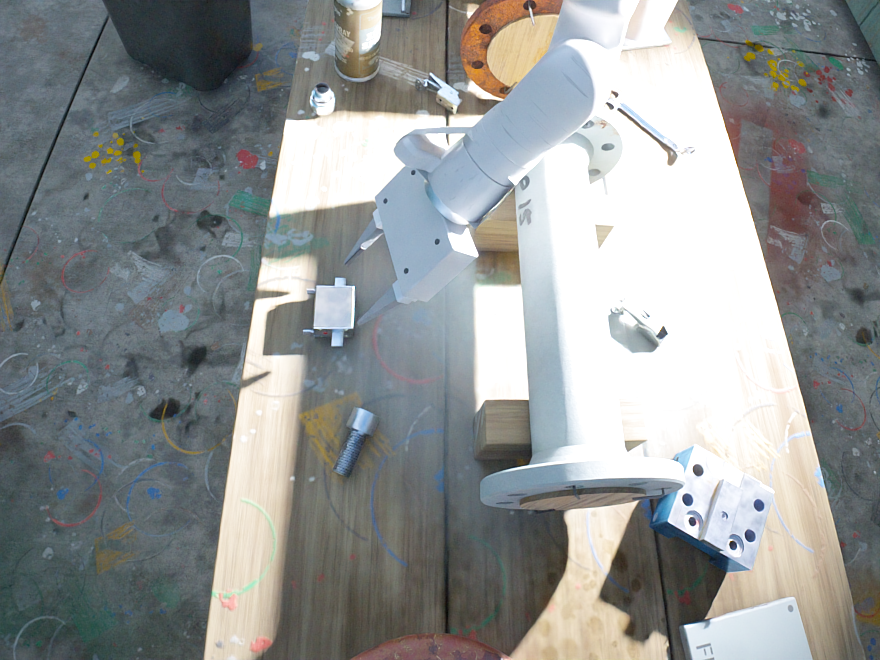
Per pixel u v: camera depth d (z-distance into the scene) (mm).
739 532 640
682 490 656
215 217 1600
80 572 1125
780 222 1925
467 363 746
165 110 1750
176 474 1260
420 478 667
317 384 702
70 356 1345
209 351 1413
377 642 574
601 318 656
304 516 625
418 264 640
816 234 1925
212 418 1335
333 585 595
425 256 638
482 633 594
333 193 843
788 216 1941
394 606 595
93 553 1148
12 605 1067
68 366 1333
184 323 1434
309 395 694
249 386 687
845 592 669
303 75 945
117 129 1687
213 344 1421
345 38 889
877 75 2430
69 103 1707
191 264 1519
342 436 676
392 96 953
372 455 671
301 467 651
